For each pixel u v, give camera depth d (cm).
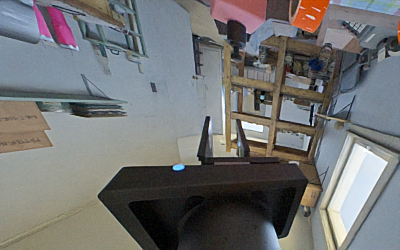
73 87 130.2
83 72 134.3
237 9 21.7
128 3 150.4
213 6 22.5
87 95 139.7
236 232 6.5
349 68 131.0
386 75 83.7
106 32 143.9
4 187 107.3
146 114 198.2
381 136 74.7
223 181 7.3
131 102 177.6
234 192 7.8
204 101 472.0
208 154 10.3
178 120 268.6
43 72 113.7
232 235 6.4
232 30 24.2
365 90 107.2
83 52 131.9
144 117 196.4
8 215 111.2
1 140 92.2
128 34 147.2
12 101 90.9
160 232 9.1
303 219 197.7
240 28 24.3
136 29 167.8
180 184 6.6
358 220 79.6
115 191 5.8
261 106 525.8
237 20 23.7
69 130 132.9
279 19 31.0
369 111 95.0
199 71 389.0
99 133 154.0
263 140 556.5
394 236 55.9
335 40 86.7
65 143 132.1
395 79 74.8
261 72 467.5
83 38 129.3
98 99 131.1
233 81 216.3
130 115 179.3
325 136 206.1
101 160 160.2
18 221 116.1
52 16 107.0
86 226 136.3
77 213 146.6
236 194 8.0
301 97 225.6
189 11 237.1
